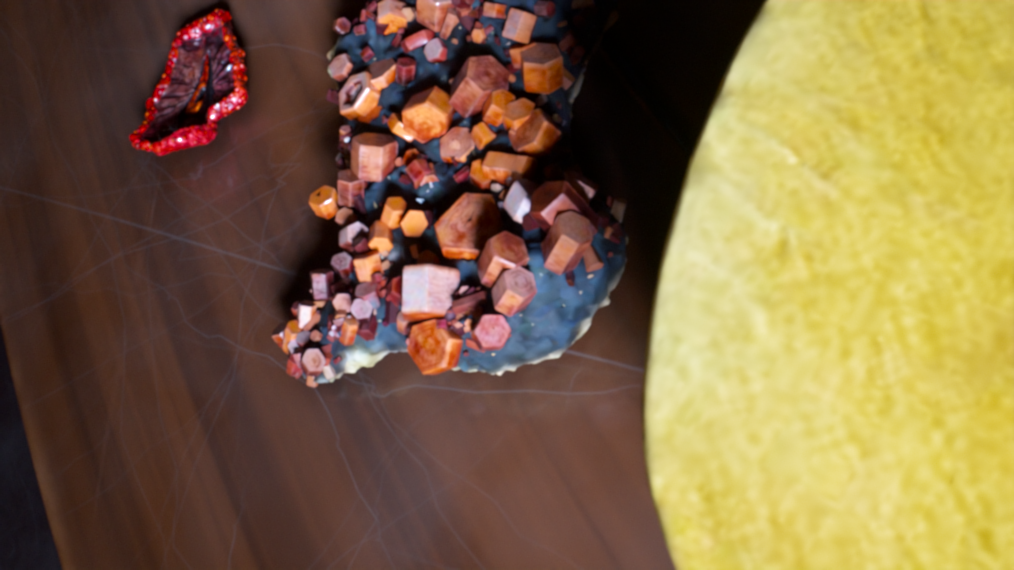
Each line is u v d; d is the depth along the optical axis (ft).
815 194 0.341
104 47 0.792
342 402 0.608
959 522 0.285
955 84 0.350
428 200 0.601
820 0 0.380
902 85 0.354
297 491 0.585
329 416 0.604
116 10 0.811
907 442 0.297
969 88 0.348
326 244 0.663
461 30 0.644
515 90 0.617
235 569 0.567
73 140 0.750
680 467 0.308
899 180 0.336
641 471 0.560
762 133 0.357
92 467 0.613
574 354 0.599
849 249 0.329
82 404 0.636
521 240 0.545
